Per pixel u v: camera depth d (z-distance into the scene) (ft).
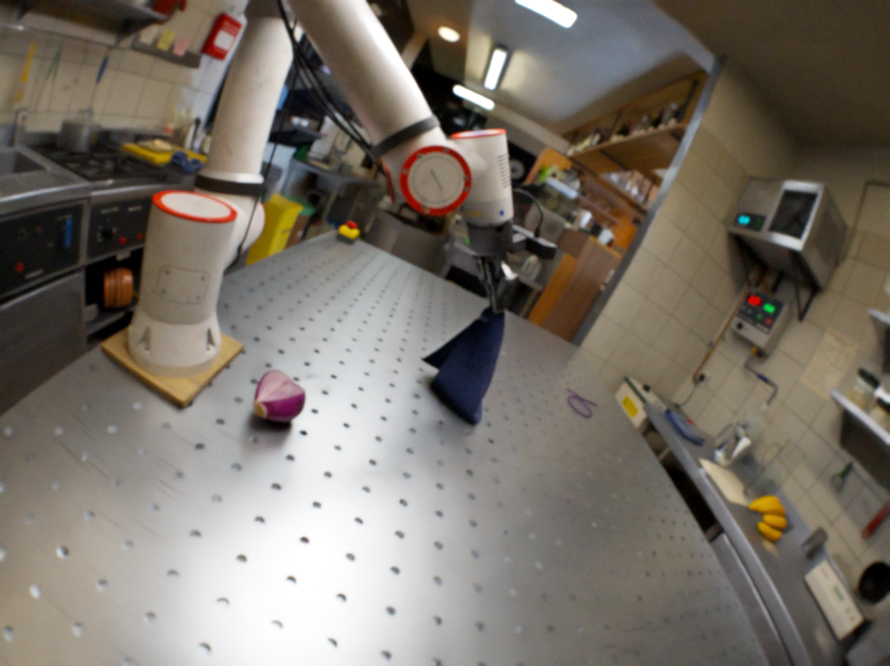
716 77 3.634
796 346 3.463
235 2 3.417
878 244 2.050
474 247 1.800
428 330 3.111
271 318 2.058
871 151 1.977
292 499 1.096
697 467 2.677
